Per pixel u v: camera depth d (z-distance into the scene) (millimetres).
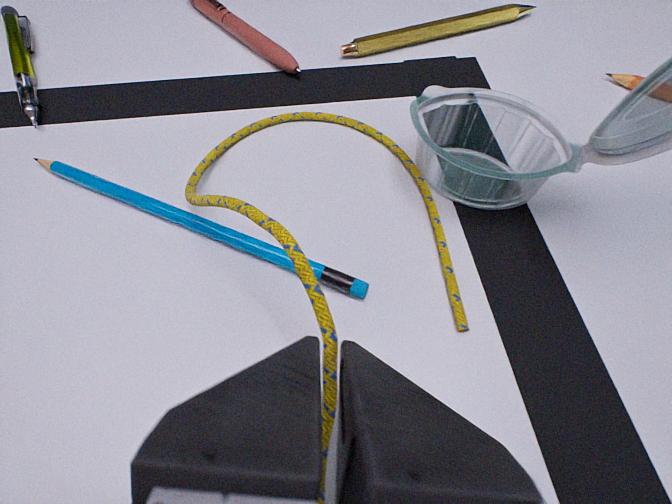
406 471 54
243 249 160
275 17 267
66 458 124
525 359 138
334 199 179
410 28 239
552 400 130
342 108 214
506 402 130
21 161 196
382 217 173
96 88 227
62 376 138
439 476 54
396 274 157
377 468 53
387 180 185
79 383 136
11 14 258
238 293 154
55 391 135
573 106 211
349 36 253
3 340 145
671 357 137
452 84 223
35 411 132
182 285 156
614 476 118
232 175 188
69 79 233
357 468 60
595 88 219
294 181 185
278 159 194
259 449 53
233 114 213
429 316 147
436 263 160
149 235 170
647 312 147
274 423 60
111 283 158
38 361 141
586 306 148
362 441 60
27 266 163
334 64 236
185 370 138
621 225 168
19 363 141
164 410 131
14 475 121
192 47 249
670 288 152
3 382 137
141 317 149
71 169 182
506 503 52
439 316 147
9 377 138
